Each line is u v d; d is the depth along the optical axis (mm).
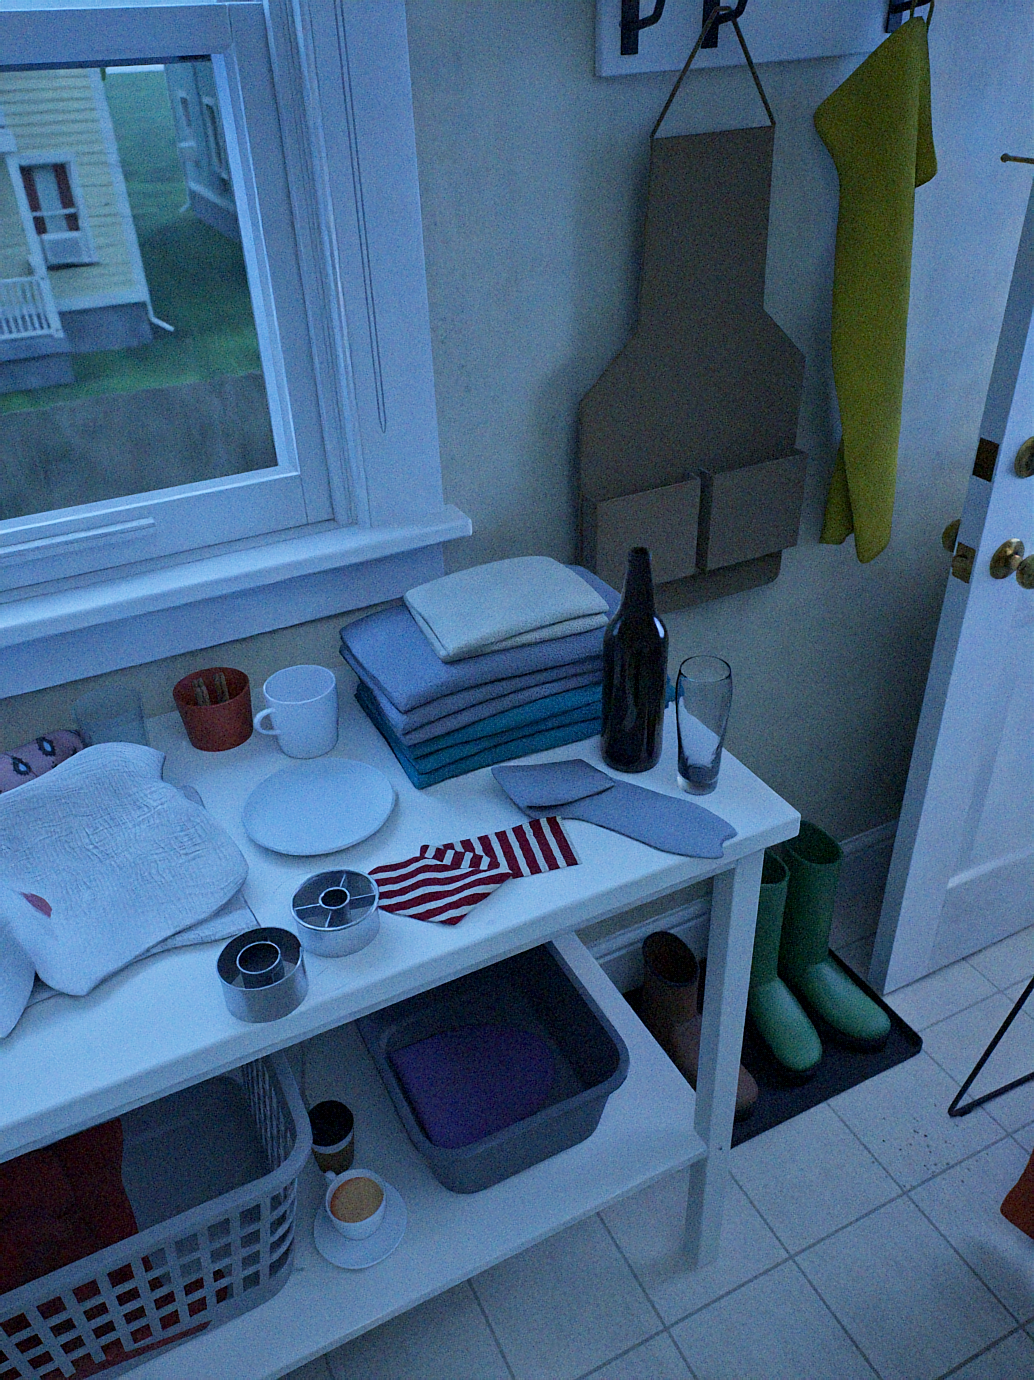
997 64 1515
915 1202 1763
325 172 1170
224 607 1361
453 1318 1636
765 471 1575
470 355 1366
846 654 1975
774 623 1850
